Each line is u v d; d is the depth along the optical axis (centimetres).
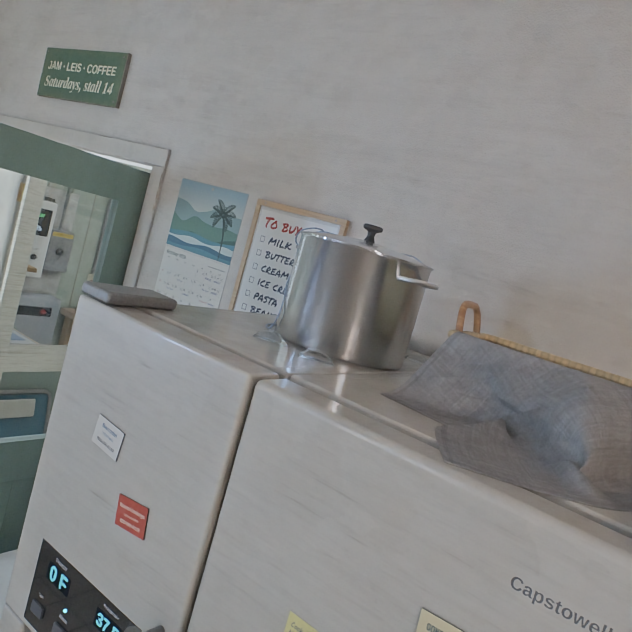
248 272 176.9
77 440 92.2
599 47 127.5
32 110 253.6
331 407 69.4
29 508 97.9
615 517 58.2
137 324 86.4
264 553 70.4
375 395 81.8
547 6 134.4
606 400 71.0
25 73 259.2
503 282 135.1
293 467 69.0
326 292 100.6
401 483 61.3
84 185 188.4
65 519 92.3
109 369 89.2
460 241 141.6
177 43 204.5
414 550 59.9
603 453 67.9
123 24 222.5
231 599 72.7
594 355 123.3
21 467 199.1
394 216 152.1
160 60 208.9
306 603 66.6
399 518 61.1
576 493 61.9
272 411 71.4
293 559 68.0
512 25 138.6
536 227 131.9
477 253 139.1
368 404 75.3
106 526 86.8
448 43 147.4
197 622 75.4
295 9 176.0
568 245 127.9
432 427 73.0
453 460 61.8
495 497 56.1
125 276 208.5
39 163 175.3
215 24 194.6
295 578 67.7
